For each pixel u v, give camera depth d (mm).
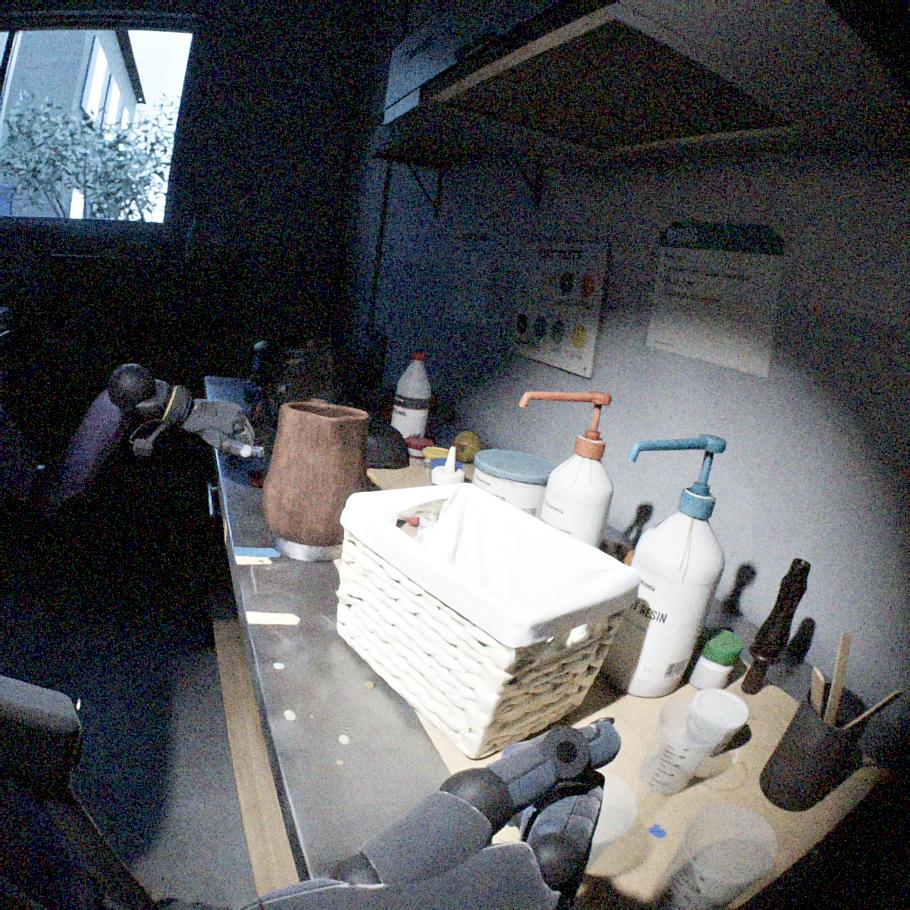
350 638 546
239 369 2886
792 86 389
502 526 563
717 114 560
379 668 501
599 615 406
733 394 694
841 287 510
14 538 2373
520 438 1246
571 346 1071
